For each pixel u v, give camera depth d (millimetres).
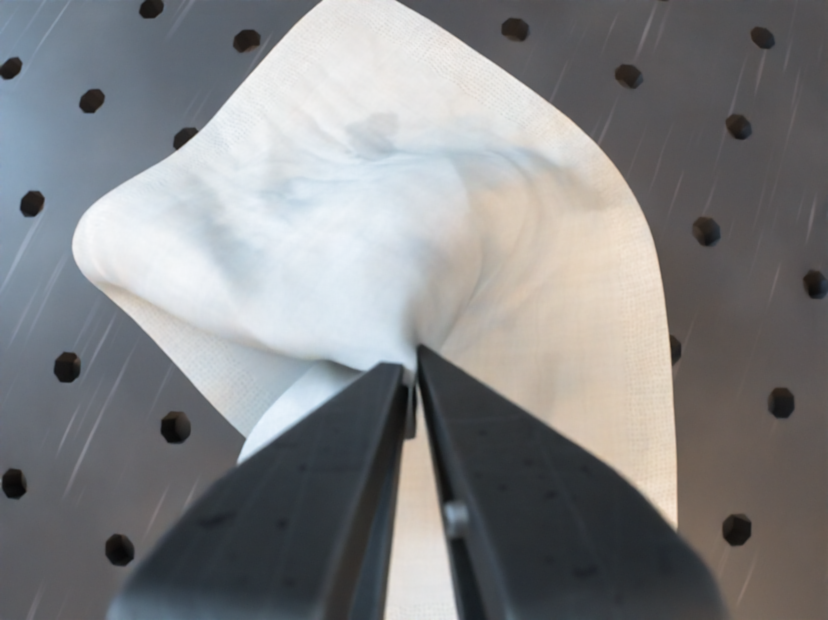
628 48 210
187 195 172
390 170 155
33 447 186
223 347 190
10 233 200
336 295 114
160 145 206
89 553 179
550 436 69
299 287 118
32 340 193
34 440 186
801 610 171
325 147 196
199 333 191
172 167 191
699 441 183
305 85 208
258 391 187
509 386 185
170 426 195
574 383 185
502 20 213
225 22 215
